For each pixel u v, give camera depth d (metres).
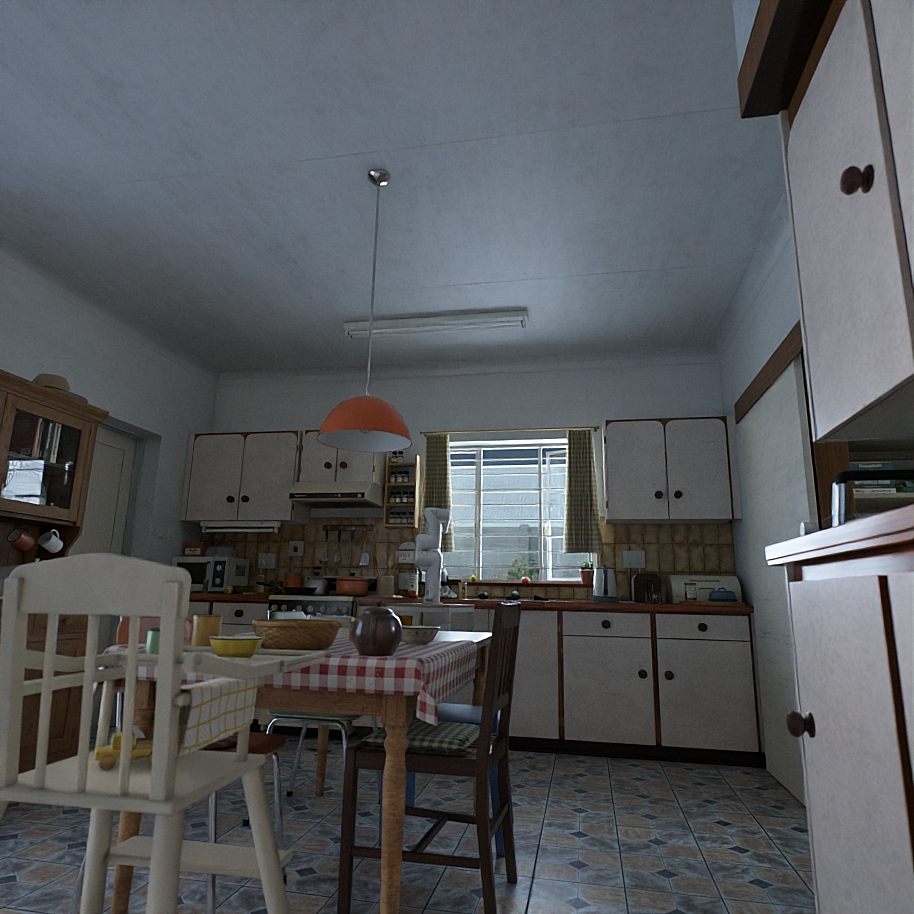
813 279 1.470
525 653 3.951
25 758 3.028
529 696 3.891
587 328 4.355
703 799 3.000
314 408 5.264
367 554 4.850
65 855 2.213
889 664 0.963
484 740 1.861
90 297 4.026
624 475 4.314
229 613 4.402
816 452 2.806
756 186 2.833
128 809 1.029
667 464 4.273
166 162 2.760
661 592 4.064
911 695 0.894
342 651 1.839
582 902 1.953
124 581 1.096
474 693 2.874
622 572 4.484
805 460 2.808
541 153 2.653
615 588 4.217
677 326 4.292
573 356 4.842
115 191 2.969
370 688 1.580
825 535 1.112
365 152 2.670
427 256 3.477
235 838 2.400
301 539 5.024
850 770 1.109
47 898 1.904
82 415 3.628
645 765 3.597
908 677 0.901
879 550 1.020
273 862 1.299
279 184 2.892
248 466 4.902
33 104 2.446
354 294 3.936
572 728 3.803
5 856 2.194
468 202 2.993
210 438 5.024
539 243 3.326
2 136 2.623
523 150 2.638
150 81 2.323
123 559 1.106
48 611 1.108
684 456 4.262
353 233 3.271
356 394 5.215
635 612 3.891
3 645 1.107
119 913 1.658
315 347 4.797
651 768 3.536
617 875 2.151
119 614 1.085
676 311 4.070
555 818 2.696
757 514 3.577
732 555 4.364
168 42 2.156
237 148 2.663
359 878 2.085
